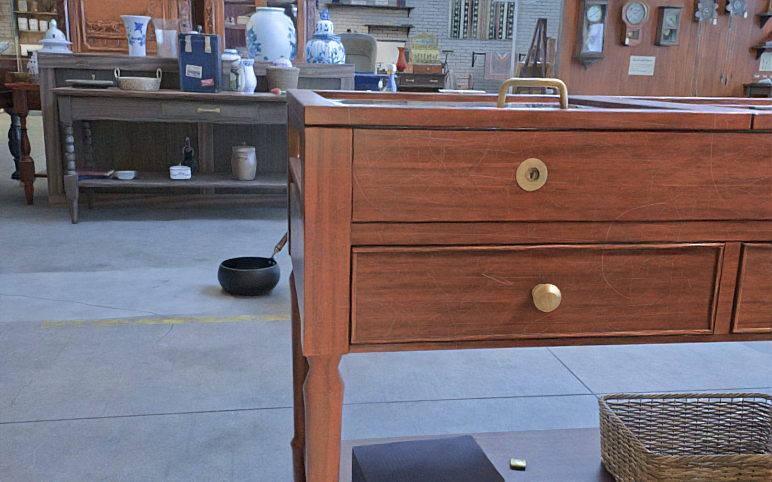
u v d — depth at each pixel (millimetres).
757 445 1514
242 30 7366
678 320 996
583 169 925
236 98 4446
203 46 4490
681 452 1501
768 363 2631
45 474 1800
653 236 963
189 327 2801
